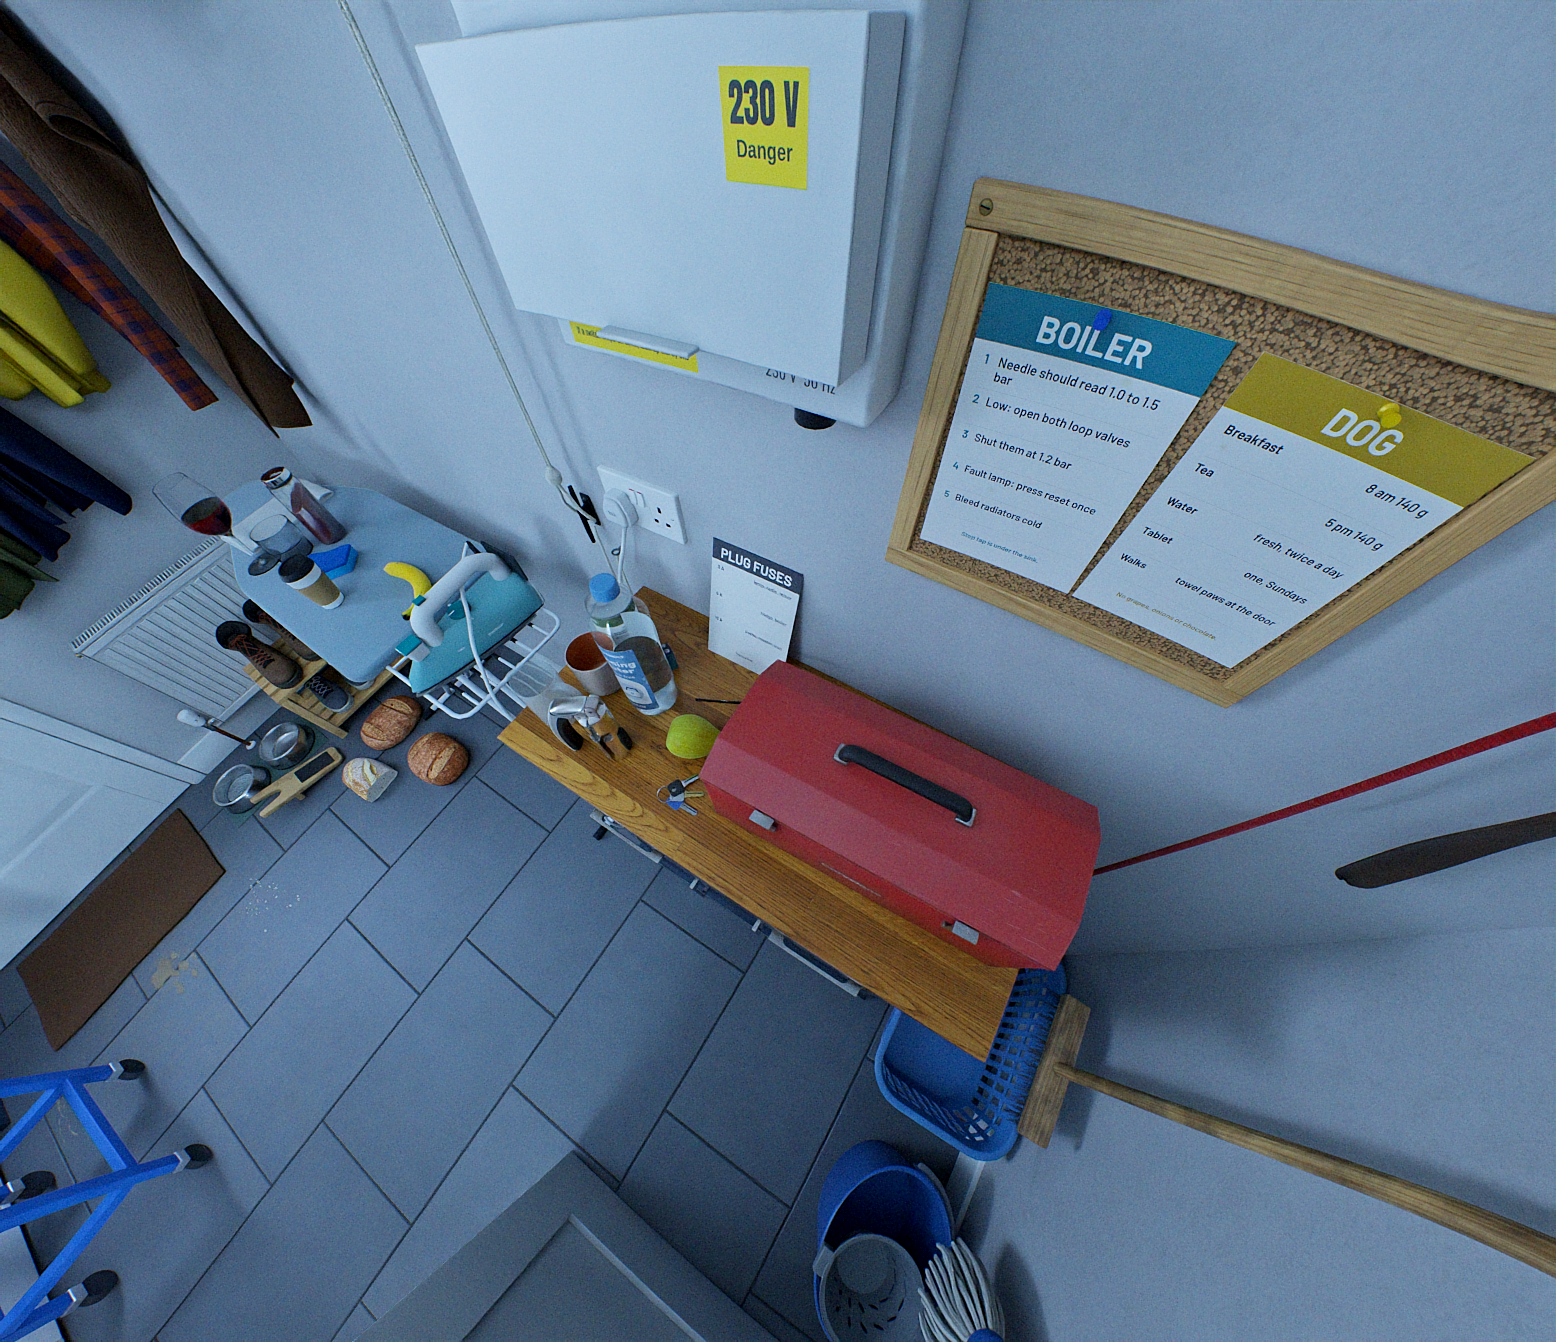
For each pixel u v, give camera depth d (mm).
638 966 1383
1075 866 457
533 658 1858
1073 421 309
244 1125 1186
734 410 470
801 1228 1085
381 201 470
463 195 418
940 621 547
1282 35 154
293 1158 1155
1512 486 199
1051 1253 729
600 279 312
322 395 991
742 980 1361
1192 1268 517
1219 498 293
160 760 1564
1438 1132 377
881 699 748
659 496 633
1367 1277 369
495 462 817
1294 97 163
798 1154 1159
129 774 1506
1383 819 403
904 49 180
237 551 1006
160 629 1366
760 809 519
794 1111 1204
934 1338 707
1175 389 263
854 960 576
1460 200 159
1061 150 216
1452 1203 296
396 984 1367
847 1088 1225
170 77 462
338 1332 984
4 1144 998
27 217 822
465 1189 1129
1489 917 403
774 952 1393
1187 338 241
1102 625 421
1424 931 468
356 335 721
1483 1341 301
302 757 1733
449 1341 580
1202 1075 662
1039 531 385
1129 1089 663
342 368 838
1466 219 161
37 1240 1050
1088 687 499
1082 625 427
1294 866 518
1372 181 168
